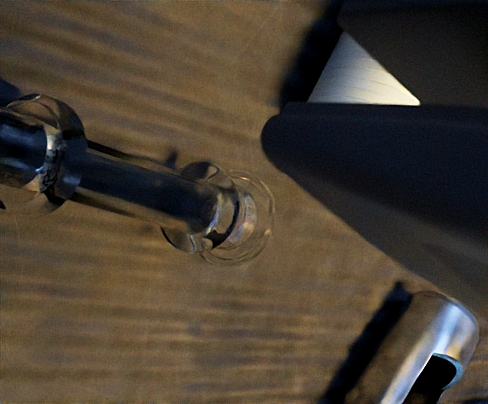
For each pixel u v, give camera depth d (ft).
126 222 0.645
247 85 0.704
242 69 0.695
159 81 0.634
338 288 0.877
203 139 0.683
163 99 0.641
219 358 0.766
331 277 0.863
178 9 0.629
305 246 0.818
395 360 0.906
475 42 0.188
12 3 0.528
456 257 0.175
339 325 0.897
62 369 0.634
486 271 0.173
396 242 0.193
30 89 0.554
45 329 0.613
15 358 0.599
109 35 0.590
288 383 0.856
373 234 0.202
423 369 0.978
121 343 0.673
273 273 0.792
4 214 0.564
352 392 0.904
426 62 0.205
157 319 0.696
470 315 0.937
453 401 1.163
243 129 0.714
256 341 0.799
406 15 0.192
